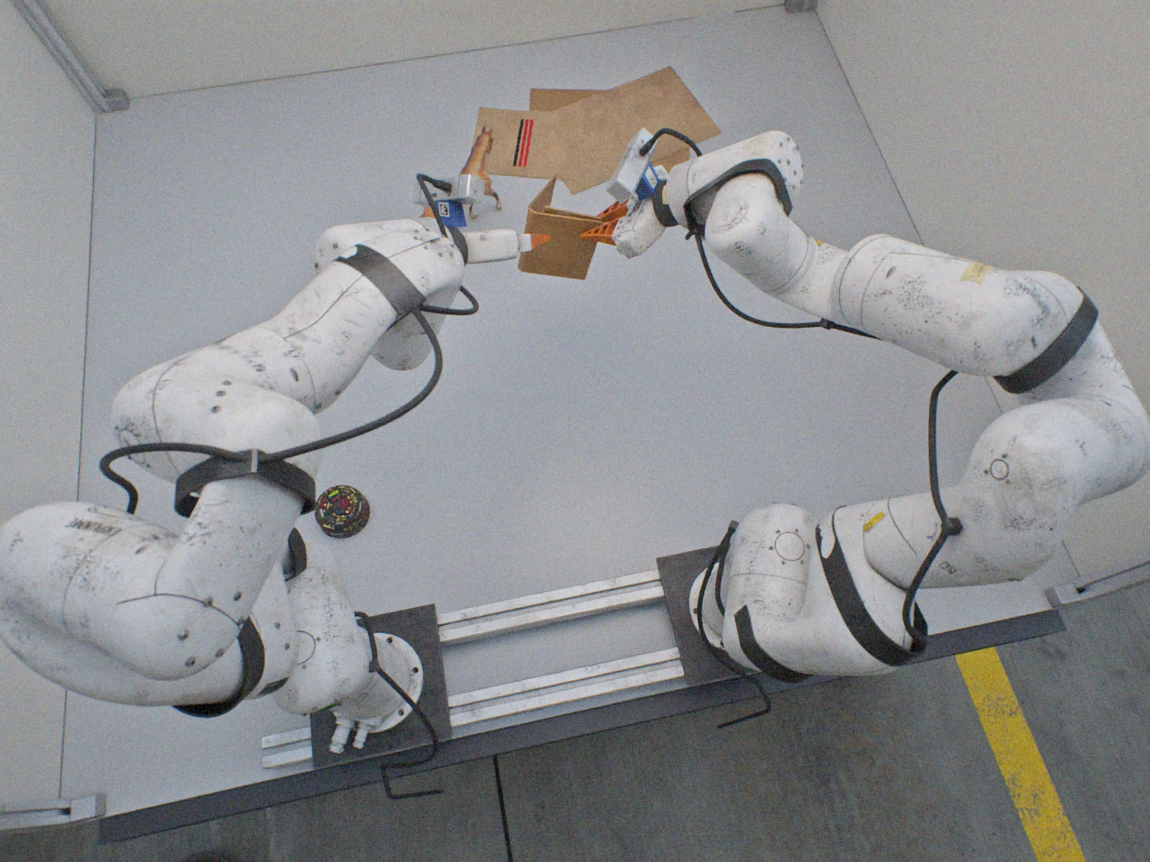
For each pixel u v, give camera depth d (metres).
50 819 0.958
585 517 1.180
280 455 0.492
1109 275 0.988
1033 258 1.116
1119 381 0.626
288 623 0.695
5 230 1.142
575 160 1.453
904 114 1.367
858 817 1.705
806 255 0.812
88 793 1.029
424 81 1.537
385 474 1.207
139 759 1.045
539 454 1.221
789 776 1.737
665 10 1.578
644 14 1.577
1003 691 1.810
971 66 1.172
